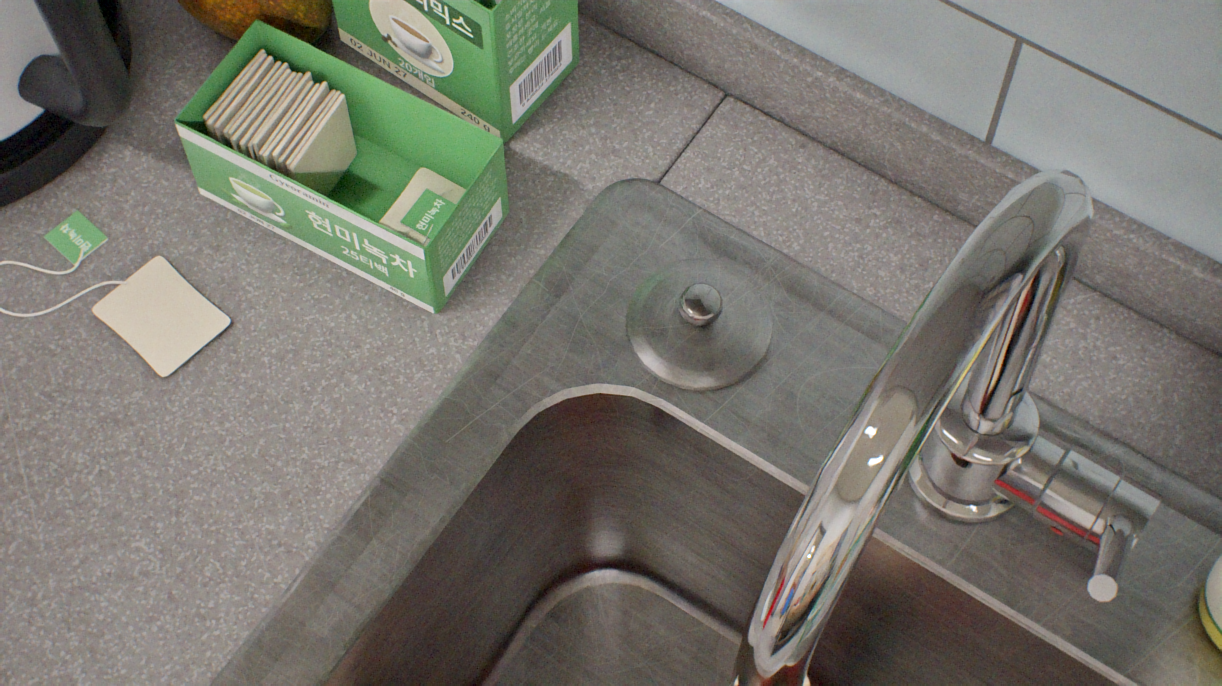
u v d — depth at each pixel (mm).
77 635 868
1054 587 871
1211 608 843
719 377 914
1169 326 933
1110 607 867
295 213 929
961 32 871
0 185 955
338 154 955
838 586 604
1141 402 915
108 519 893
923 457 878
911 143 939
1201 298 902
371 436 911
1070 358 925
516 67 944
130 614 872
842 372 920
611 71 1004
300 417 916
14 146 957
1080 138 880
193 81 1004
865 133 955
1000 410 820
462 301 943
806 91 957
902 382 589
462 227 914
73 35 849
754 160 978
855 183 971
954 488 868
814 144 982
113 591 878
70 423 916
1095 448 900
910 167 955
